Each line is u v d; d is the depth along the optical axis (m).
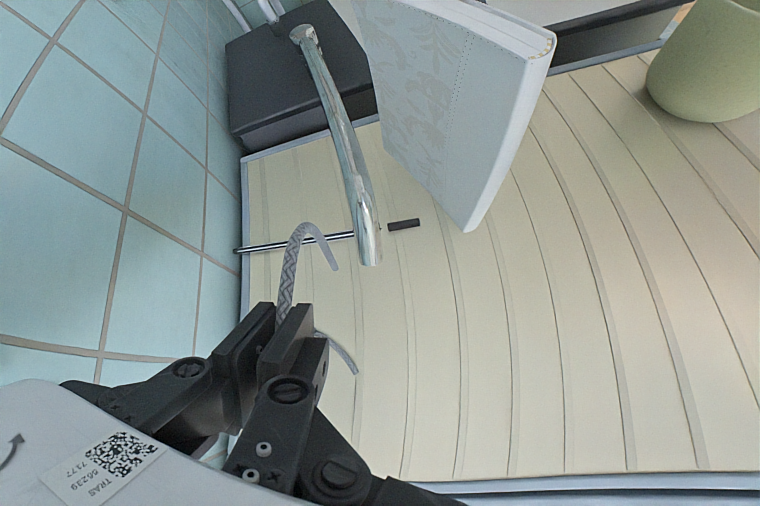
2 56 0.142
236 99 0.366
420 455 0.115
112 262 0.182
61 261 0.154
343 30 0.267
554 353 0.066
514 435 0.068
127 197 0.203
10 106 0.143
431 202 0.176
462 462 0.089
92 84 0.195
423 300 0.161
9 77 0.144
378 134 0.229
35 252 0.144
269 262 0.276
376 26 0.113
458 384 0.118
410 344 0.157
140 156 0.222
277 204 0.294
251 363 0.076
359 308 0.198
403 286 0.176
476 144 0.092
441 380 0.129
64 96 0.174
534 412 0.063
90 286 0.166
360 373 0.177
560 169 0.082
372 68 0.151
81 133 0.180
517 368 0.085
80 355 0.151
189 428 0.067
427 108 0.120
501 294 0.113
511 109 0.056
